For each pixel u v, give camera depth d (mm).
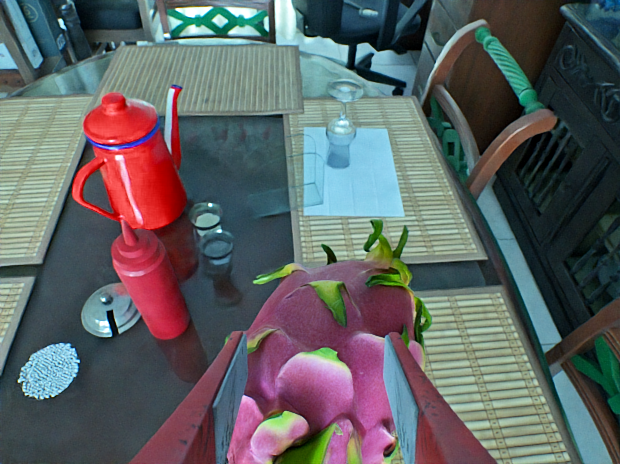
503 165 1730
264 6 1467
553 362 798
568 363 778
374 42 1884
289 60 1023
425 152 815
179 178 671
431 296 608
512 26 1521
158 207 641
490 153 848
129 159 571
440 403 97
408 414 102
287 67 1001
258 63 1009
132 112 558
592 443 1190
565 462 471
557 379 1310
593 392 739
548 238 1429
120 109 550
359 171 773
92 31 1816
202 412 94
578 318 1296
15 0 1419
